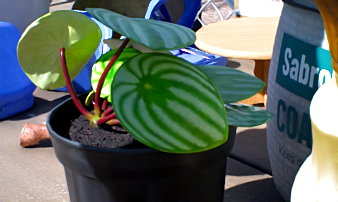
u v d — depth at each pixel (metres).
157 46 0.400
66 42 0.465
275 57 0.517
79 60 0.476
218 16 4.022
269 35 0.690
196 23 2.972
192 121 0.411
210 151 0.423
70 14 0.456
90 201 0.436
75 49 0.469
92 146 0.413
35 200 0.565
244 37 0.687
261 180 0.581
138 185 0.420
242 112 0.439
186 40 0.416
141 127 0.406
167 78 0.416
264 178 0.583
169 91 0.413
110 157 0.411
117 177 0.417
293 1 0.489
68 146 0.424
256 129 0.672
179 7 0.844
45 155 0.639
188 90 0.415
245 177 0.586
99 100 0.462
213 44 0.671
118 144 0.438
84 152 0.417
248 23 0.730
